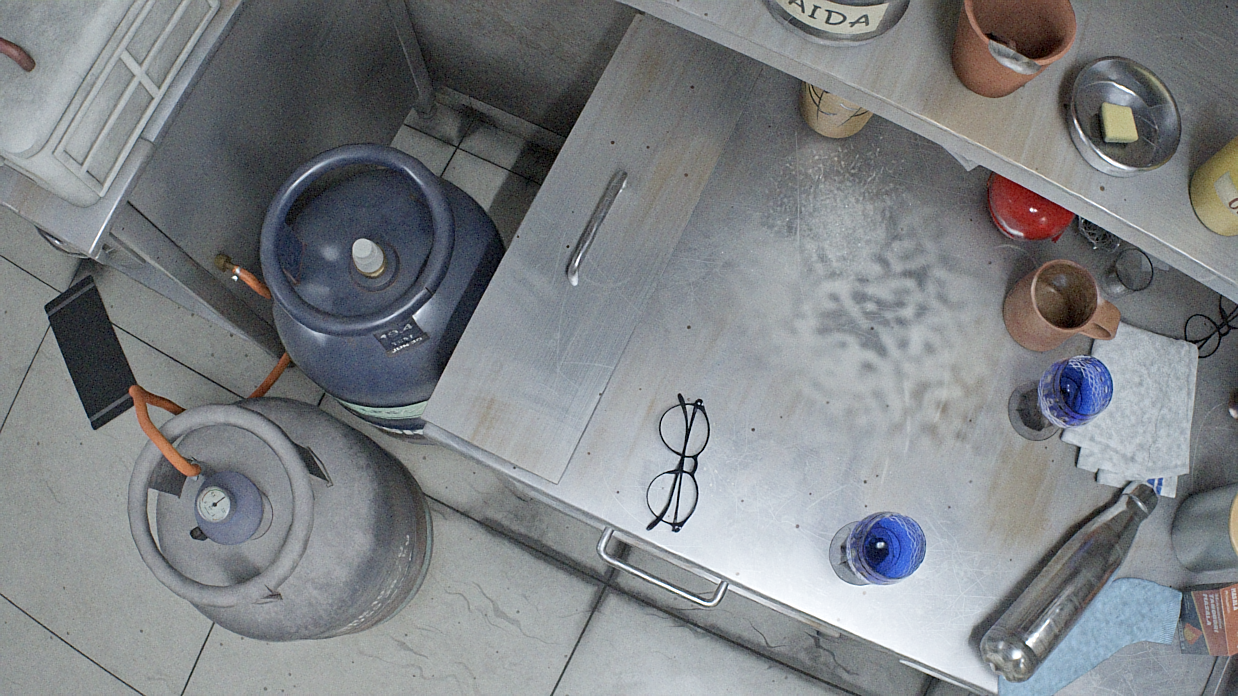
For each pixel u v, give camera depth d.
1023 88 0.776
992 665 1.083
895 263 1.214
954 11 0.789
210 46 1.231
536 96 1.892
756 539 1.144
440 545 1.941
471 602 1.920
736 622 1.920
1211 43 0.792
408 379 1.441
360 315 1.283
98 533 1.927
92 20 1.021
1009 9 0.747
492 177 2.097
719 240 1.216
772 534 1.146
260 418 1.252
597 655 1.903
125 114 1.146
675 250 1.213
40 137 1.006
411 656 1.895
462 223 1.475
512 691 1.885
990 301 1.206
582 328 1.104
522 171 2.100
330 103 1.650
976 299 1.206
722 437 1.168
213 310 1.601
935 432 1.172
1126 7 0.796
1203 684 1.108
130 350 2.009
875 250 1.217
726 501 1.153
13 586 1.895
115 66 1.083
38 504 1.935
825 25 0.746
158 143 1.216
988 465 1.165
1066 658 1.109
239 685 1.872
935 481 1.160
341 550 1.373
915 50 0.780
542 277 1.115
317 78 1.565
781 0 0.750
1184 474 1.164
